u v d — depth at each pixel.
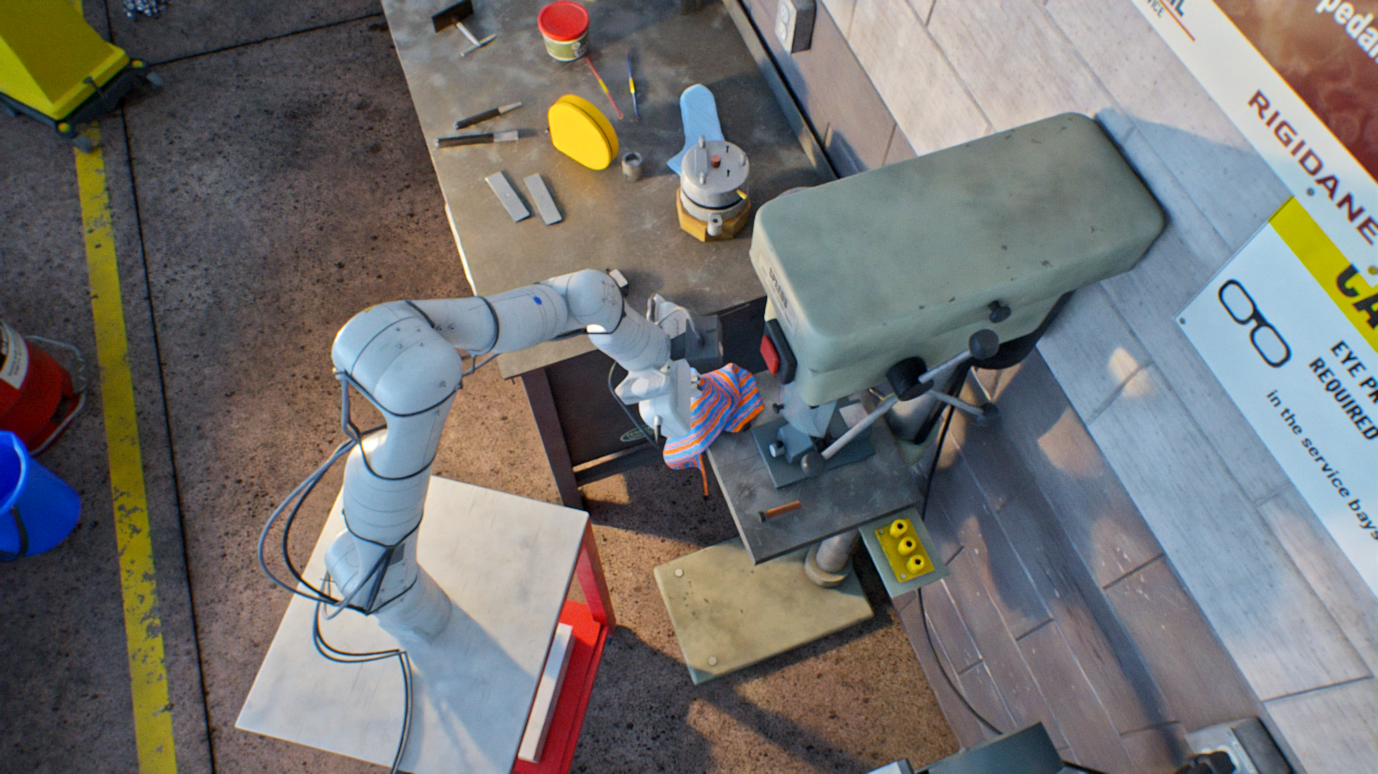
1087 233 0.992
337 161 3.019
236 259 2.837
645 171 1.891
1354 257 0.818
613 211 1.843
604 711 2.264
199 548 2.426
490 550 1.496
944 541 1.917
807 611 2.342
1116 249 0.990
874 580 2.428
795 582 2.375
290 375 2.662
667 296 1.755
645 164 1.899
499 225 1.821
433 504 1.529
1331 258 0.839
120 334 2.709
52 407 2.505
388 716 1.378
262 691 1.390
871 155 1.669
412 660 1.415
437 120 1.939
